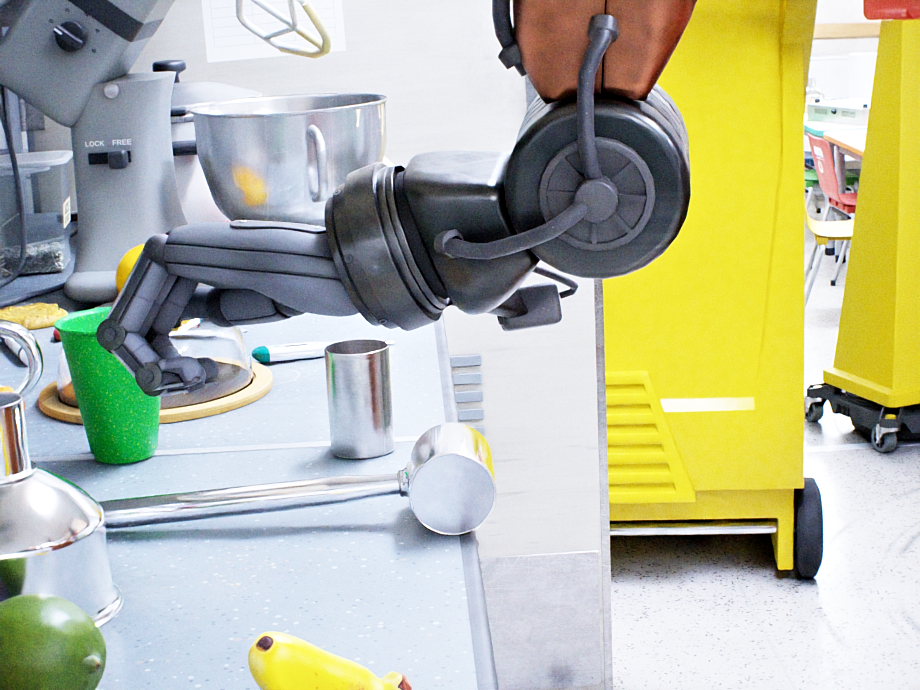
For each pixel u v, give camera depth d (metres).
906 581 3.289
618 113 0.592
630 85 0.593
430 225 0.620
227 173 1.764
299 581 0.990
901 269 4.053
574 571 2.809
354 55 2.600
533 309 0.715
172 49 2.588
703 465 3.251
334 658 0.785
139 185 1.794
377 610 0.942
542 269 0.696
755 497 3.288
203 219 2.127
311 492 1.072
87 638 0.812
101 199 1.798
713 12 3.049
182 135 2.093
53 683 0.796
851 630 3.077
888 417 4.052
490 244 0.607
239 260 0.648
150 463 1.234
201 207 2.121
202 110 1.855
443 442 1.063
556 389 2.736
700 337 3.208
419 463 1.049
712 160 3.119
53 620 0.804
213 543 1.061
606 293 3.206
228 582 0.994
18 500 0.918
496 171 0.631
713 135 3.107
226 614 0.946
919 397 4.087
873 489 3.837
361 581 0.986
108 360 1.201
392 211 0.627
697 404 3.232
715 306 3.189
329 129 1.740
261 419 1.335
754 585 3.319
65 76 1.761
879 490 3.828
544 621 2.828
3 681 0.794
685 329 3.207
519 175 0.604
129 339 0.668
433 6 2.587
